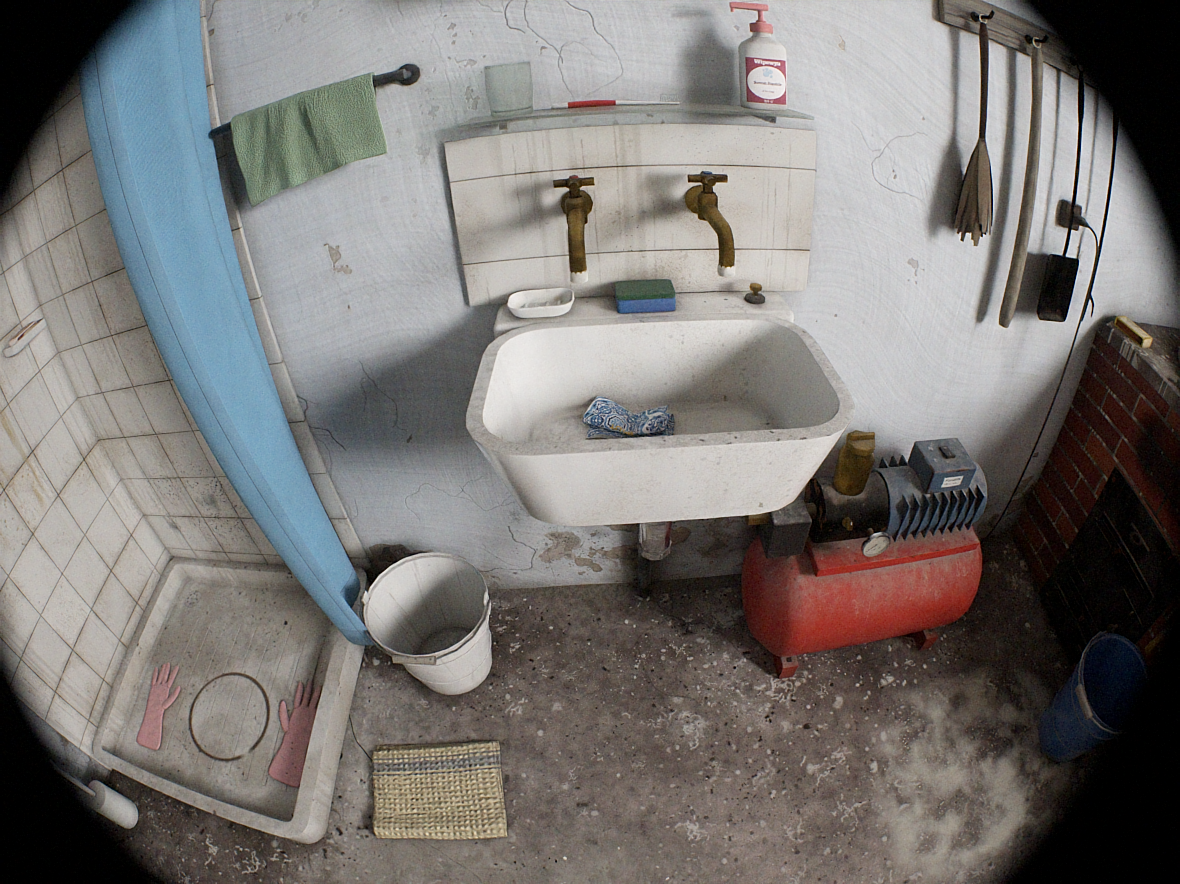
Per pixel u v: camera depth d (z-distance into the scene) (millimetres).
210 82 670
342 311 988
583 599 1447
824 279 945
